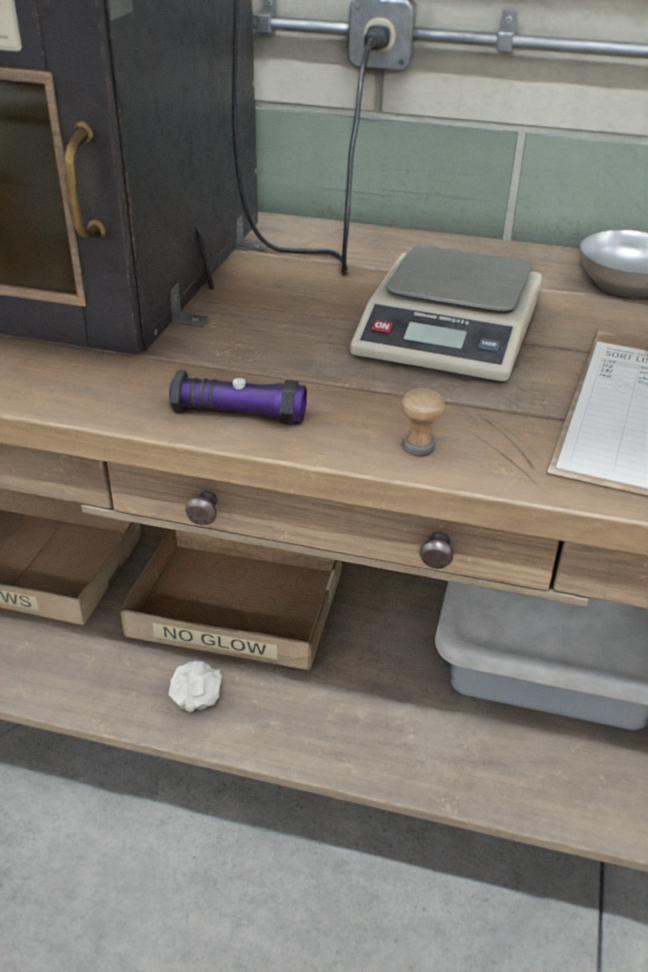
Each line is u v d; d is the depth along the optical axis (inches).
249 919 56.60
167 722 53.24
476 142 51.97
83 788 63.71
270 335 44.44
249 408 37.97
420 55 50.09
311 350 43.34
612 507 34.30
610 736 53.05
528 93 49.84
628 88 48.49
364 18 48.10
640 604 37.17
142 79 37.97
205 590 61.75
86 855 59.76
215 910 57.01
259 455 36.51
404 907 57.40
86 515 66.06
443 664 57.15
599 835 48.01
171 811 62.43
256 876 58.84
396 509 36.06
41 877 58.51
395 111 52.10
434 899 57.85
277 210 57.28
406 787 50.09
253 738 52.46
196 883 58.39
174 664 56.74
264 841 60.79
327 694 55.10
